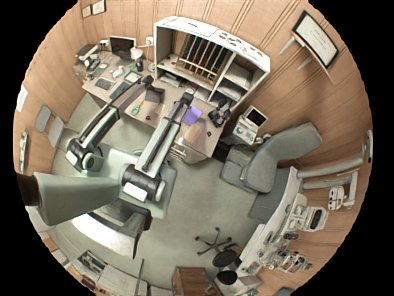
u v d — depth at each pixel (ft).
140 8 1.659
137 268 3.536
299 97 2.397
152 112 3.340
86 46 2.970
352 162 1.079
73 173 4.261
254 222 5.424
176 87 3.673
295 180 4.159
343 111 1.282
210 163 5.825
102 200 1.140
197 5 1.482
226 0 1.138
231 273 2.516
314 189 3.560
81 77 3.935
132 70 3.475
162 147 1.613
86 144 1.314
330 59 0.697
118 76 3.413
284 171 4.690
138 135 5.526
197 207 5.213
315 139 2.406
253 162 4.436
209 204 5.338
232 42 1.840
